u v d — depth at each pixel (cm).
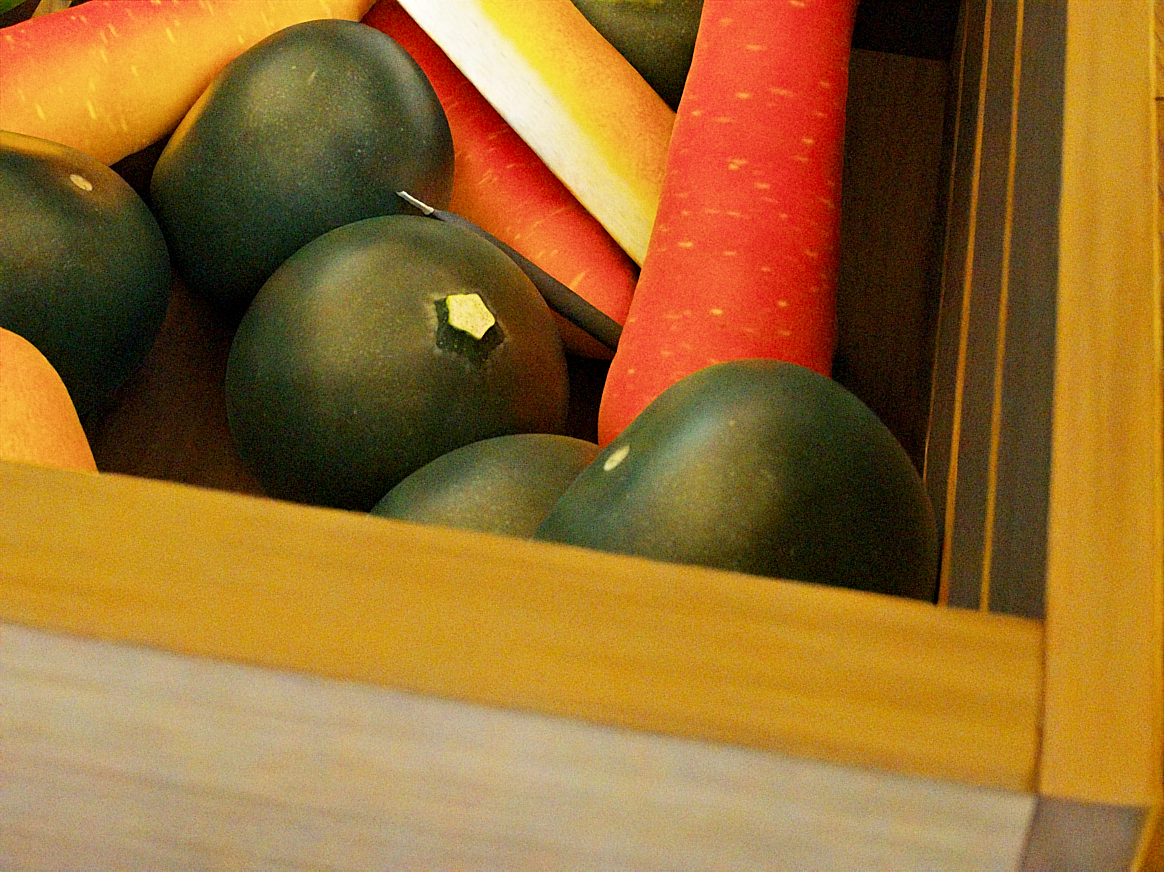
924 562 47.1
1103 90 36.3
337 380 59.0
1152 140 35.4
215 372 67.6
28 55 67.6
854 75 79.8
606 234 67.4
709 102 61.4
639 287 62.2
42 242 60.5
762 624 28.0
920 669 27.7
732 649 27.7
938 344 63.3
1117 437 30.7
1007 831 26.9
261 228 64.0
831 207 61.7
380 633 27.6
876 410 68.1
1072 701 27.5
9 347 54.2
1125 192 34.5
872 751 26.8
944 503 50.1
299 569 28.3
